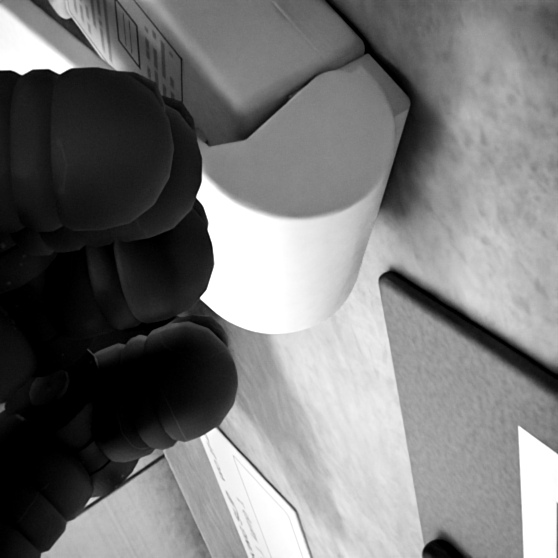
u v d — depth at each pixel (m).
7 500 0.100
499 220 0.131
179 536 0.619
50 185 0.062
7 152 0.061
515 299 0.137
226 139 0.137
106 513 0.578
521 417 0.145
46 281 0.096
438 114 0.132
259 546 0.426
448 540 0.200
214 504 0.491
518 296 0.136
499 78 0.115
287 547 0.370
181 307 0.099
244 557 0.493
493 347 0.145
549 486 0.147
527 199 0.123
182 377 0.103
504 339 0.146
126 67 0.163
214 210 0.125
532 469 0.149
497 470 0.162
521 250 0.130
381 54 0.137
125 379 0.104
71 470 0.104
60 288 0.096
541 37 0.104
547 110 0.110
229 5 0.138
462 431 0.167
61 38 0.132
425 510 0.204
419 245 0.156
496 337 0.148
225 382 0.106
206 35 0.135
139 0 0.140
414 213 0.152
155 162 0.065
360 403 0.218
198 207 0.103
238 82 0.131
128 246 0.095
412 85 0.134
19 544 0.100
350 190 0.123
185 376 0.103
